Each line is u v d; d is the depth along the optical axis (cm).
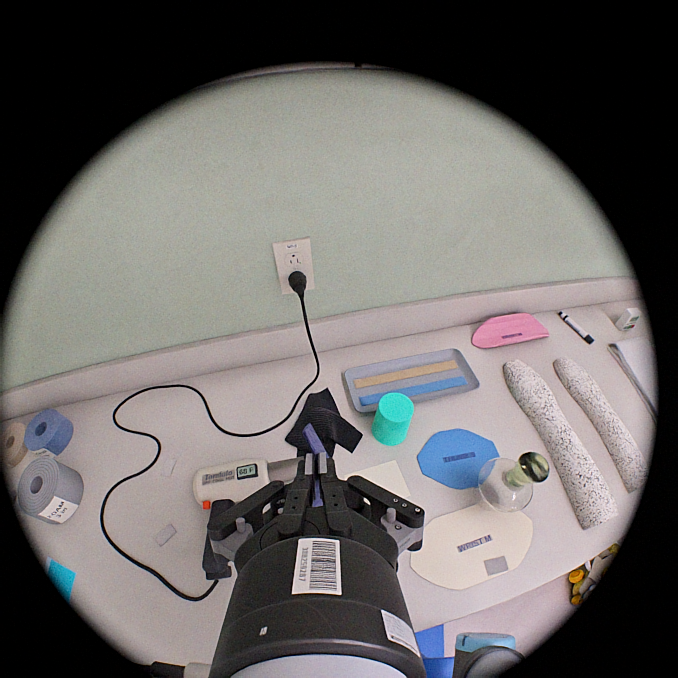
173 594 46.1
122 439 63.7
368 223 51.5
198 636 42.3
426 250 58.6
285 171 41.6
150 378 69.6
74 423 66.7
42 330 52.8
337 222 50.3
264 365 73.6
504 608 109.2
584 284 72.8
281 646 7.2
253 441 61.9
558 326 76.5
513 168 46.0
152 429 64.8
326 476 20.0
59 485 50.5
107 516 53.9
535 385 60.6
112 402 69.7
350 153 41.1
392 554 13.4
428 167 44.6
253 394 68.8
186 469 59.1
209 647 41.4
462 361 69.5
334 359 73.5
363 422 63.1
